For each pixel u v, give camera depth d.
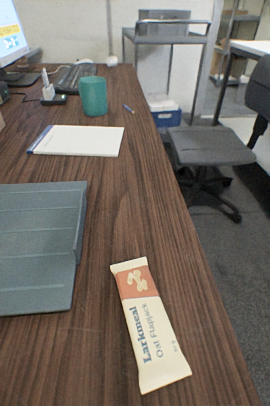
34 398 0.194
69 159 0.495
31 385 0.200
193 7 2.042
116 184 0.428
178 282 0.278
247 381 0.205
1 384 0.201
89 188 0.418
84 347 0.223
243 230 1.361
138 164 0.484
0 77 0.946
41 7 1.945
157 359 0.202
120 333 0.234
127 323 0.230
